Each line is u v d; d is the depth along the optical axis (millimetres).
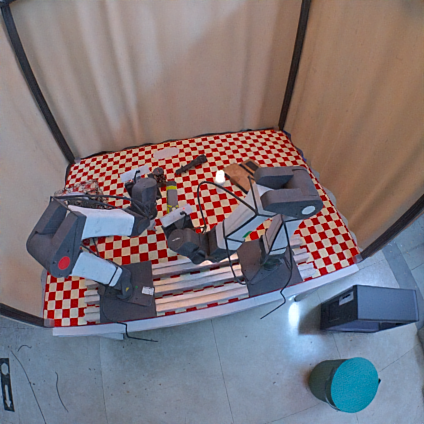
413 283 1385
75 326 621
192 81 949
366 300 923
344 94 715
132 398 1012
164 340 1248
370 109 618
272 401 1010
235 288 680
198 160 1041
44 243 317
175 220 578
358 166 751
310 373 1096
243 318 1337
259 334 1271
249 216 426
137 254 790
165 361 1168
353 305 951
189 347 1226
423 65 352
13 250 577
